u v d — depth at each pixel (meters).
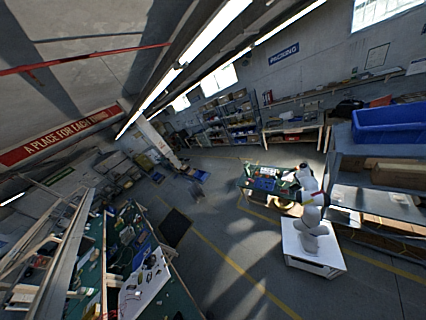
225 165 3.895
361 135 0.712
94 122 2.877
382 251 1.129
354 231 1.182
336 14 1.646
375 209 0.922
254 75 2.878
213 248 2.038
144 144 7.207
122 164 6.375
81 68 1.363
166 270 1.402
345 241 1.379
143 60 1.995
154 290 1.272
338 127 0.954
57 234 4.275
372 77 1.721
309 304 1.149
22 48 0.812
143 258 1.711
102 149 5.707
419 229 0.859
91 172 5.481
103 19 0.975
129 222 2.597
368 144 0.719
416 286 0.925
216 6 0.431
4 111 1.238
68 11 0.777
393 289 0.976
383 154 0.631
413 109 0.646
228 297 1.469
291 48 2.184
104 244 1.919
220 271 1.731
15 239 3.940
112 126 5.969
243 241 1.915
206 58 1.396
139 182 6.339
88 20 0.913
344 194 1.112
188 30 0.572
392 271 1.053
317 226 0.849
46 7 0.687
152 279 1.387
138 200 4.746
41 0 0.643
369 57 1.734
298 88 2.558
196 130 6.088
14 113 1.363
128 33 1.275
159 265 1.491
